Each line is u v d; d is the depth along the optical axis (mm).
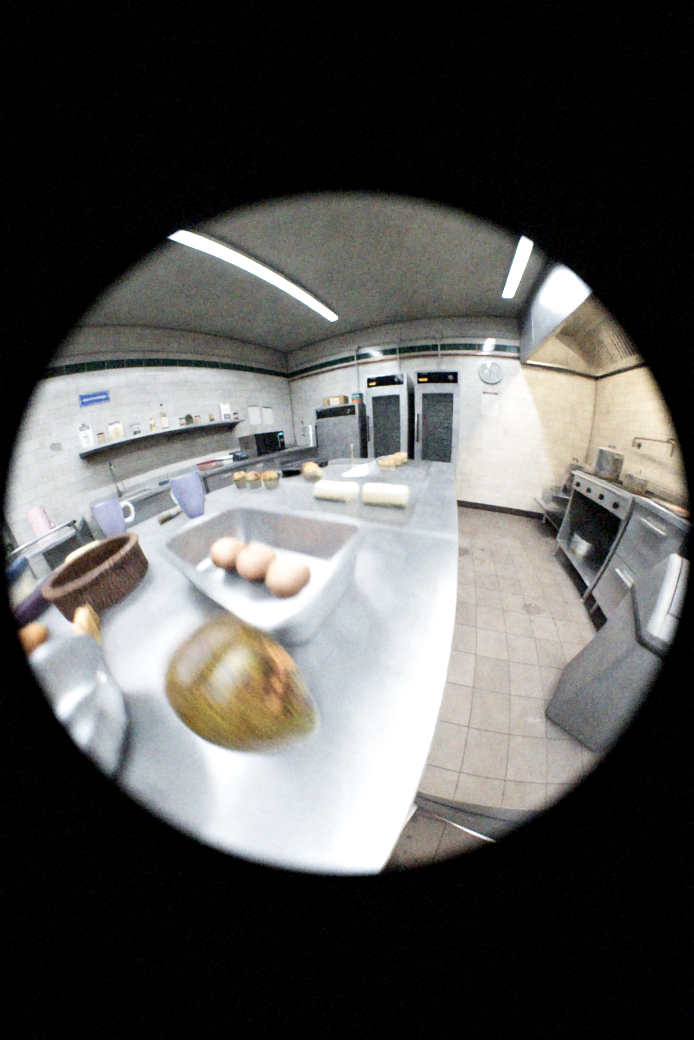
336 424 2314
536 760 351
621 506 655
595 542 1059
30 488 557
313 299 1365
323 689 126
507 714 572
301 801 58
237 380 2233
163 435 1620
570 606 975
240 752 58
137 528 466
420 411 1851
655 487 597
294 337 2276
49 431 609
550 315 688
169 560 176
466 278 925
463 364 1905
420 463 881
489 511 2582
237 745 56
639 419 667
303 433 3447
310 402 3103
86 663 80
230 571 262
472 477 2530
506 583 1325
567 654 704
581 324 744
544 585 1217
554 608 1008
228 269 755
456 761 466
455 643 980
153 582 239
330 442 2463
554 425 1677
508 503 2415
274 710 70
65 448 781
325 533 251
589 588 898
